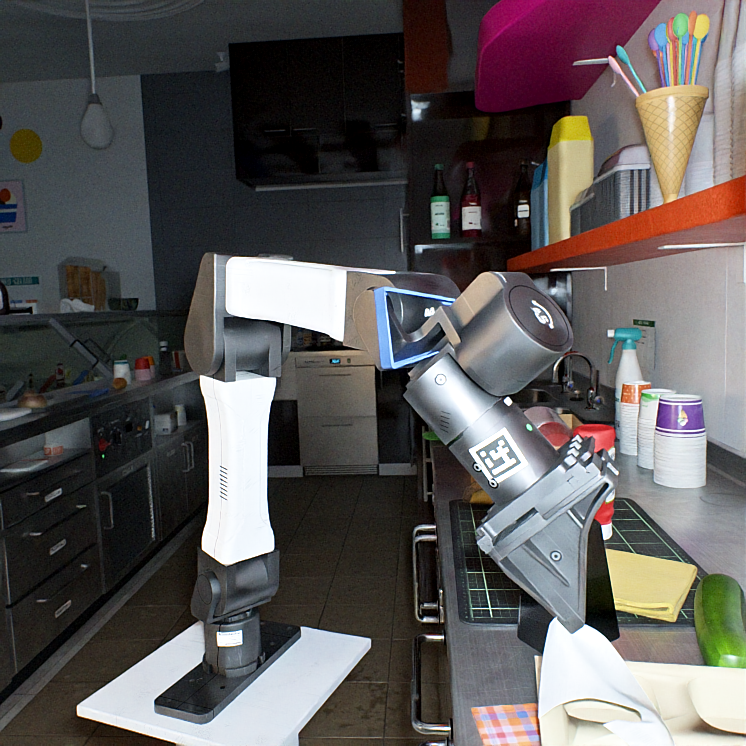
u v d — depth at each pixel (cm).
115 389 310.4
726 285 128.5
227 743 65.2
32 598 238.1
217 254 64.3
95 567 284.1
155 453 351.2
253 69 486.5
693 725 48.2
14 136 558.0
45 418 236.0
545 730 48.3
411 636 265.3
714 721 53.3
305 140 489.1
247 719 68.8
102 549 290.7
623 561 83.6
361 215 546.4
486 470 46.5
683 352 150.5
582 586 47.2
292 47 483.1
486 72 191.8
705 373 139.2
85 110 552.6
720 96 128.7
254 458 71.4
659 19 159.1
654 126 107.7
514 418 46.8
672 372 157.4
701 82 137.0
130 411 322.5
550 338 42.5
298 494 469.8
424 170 274.2
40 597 243.1
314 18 451.4
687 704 50.7
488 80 199.0
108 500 300.5
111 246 562.5
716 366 133.9
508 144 271.0
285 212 550.2
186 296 562.6
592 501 46.1
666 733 46.0
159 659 81.3
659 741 46.3
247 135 491.5
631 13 163.2
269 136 490.5
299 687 74.3
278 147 490.9
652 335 169.3
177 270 560.9
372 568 334.5
